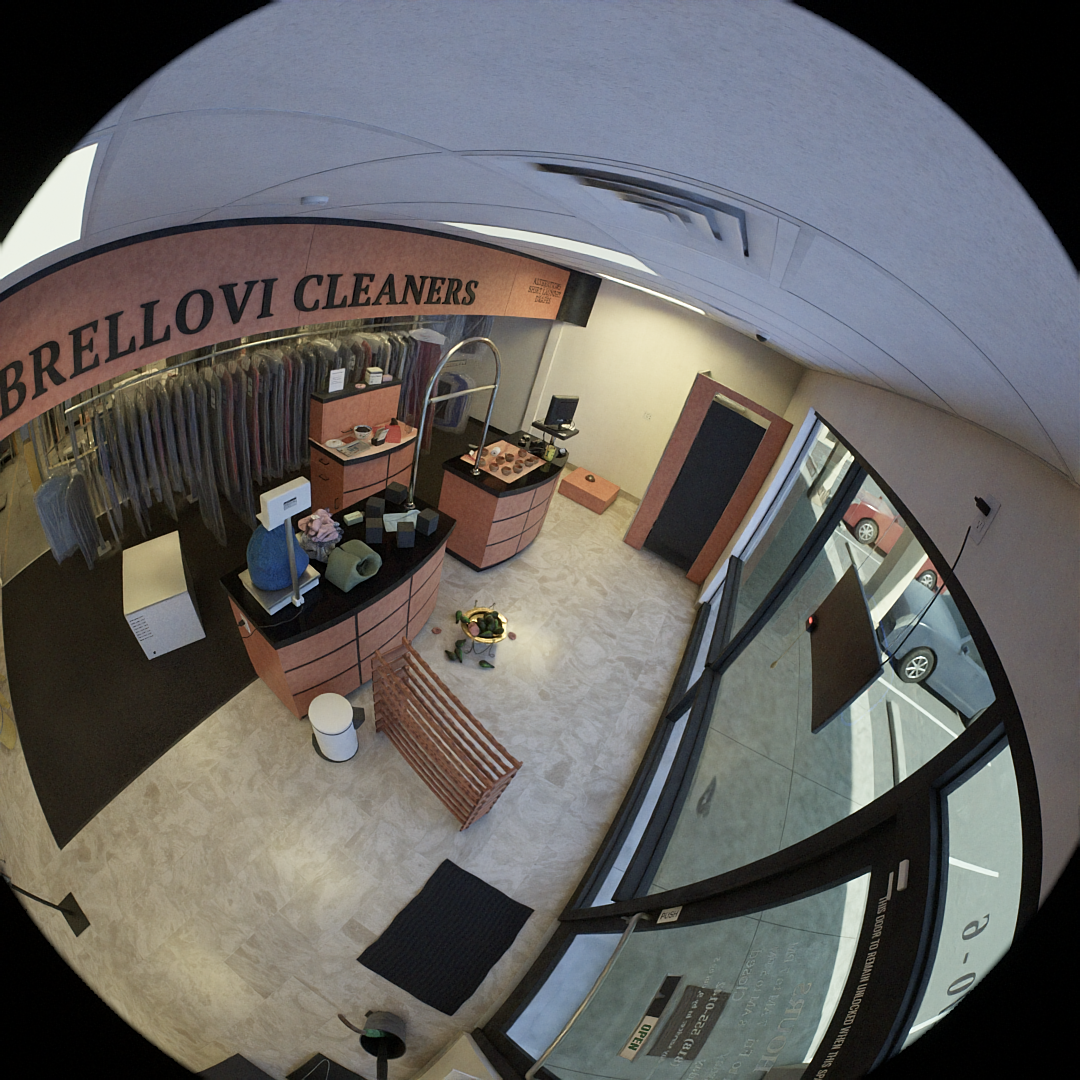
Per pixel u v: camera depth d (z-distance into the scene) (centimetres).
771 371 406.9
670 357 463.3
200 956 76.4
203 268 120.3
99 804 108.1
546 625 358.5
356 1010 94.4
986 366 25.5
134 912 69.5
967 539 53.3
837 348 115.0
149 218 51.1
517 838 211.8
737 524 413.6
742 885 75.0
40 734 101.6
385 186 80.1
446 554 393.9
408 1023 96.9
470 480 335.3
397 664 210.4
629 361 491.6
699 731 212.6
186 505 334.5
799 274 56.6
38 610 161.4
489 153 45.0
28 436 131.0
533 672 316.4
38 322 42.7
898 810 43.6
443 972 131.3
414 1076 61.6
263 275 157.1
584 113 24.3
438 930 152.7
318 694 222.6
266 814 172.3
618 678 332.5
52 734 111.2
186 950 73.6
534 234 161.2
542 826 221.7
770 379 411.4
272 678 215.8
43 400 68.7
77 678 156.5
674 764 194.7
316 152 40.3
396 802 209.9
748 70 7.5
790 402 408.6
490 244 298.5
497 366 280.0
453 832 205.2
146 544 222.2
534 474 365.0
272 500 143.2
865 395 154.7
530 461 376.2
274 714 224.3
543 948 155.4
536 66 15.0
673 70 11.2
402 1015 100.7
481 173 60.7
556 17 6.7
